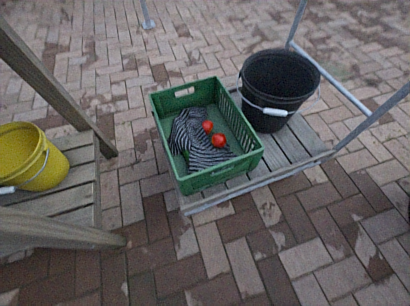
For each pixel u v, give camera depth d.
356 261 0.808
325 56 1.547
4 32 0.488
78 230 0.548
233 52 1.597
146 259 0.825
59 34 1.795
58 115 1.264
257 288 0.766
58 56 1.609
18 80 1.458
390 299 0.741
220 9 1.996
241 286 0.771
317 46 1.621
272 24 1.820
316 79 0.661
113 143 1.144
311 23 1.816
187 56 1.578
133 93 1.362
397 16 1.857
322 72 0.703
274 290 0.761
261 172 0.731
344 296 0.751
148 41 1.705
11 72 1.513
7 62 0.544
